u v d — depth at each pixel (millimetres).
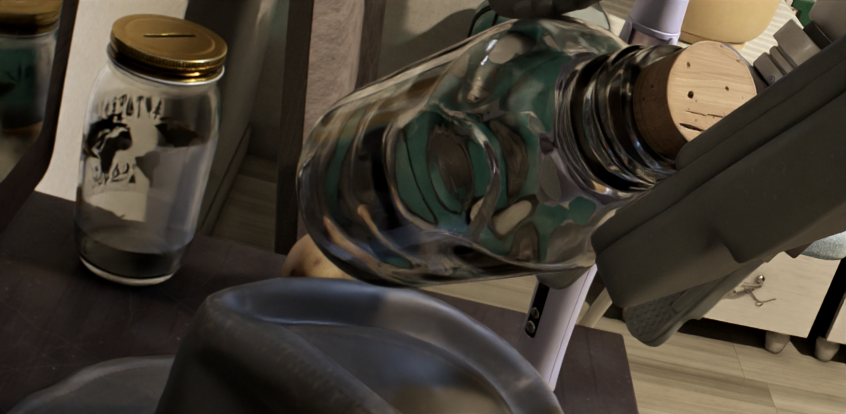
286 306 548
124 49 658
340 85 1414
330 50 1383
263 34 2404
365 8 1633
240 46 2049
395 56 2636
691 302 580
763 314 2632
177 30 702
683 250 151
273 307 544
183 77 673
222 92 1963
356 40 1467
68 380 586
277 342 503
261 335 505
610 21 1406
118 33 664
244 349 501
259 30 2302
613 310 2640
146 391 605
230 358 502
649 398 2362
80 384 590
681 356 2567
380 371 531
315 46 1371
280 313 546
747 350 2706
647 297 161
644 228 153
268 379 496
